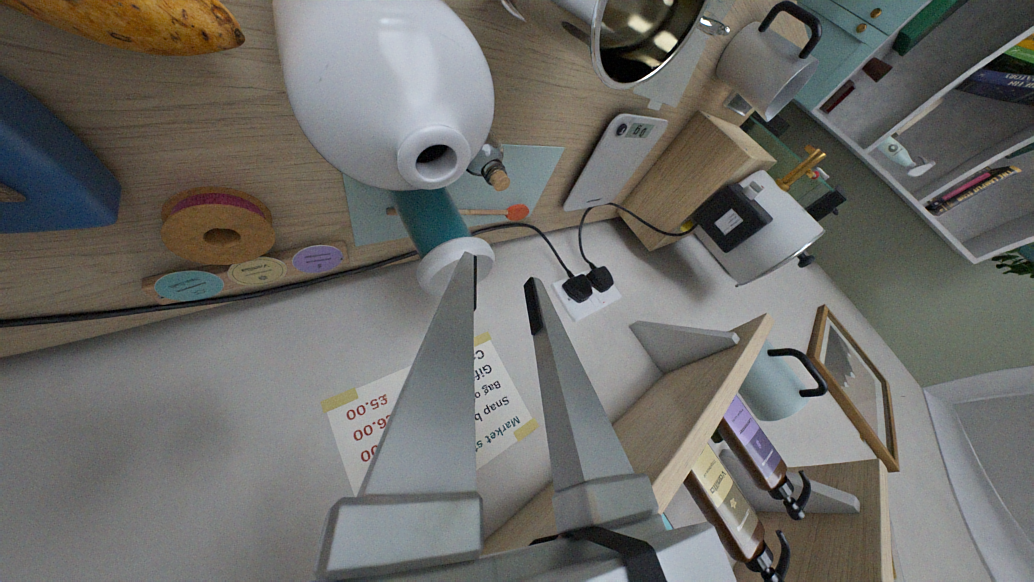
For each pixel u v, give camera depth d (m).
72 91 0.112
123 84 0.119
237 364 0.266
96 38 0.087
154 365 0.233
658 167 0.562
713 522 0.248
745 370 0.321
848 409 0.700
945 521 0.641
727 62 0.373
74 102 0.114
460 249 0.206
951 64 0.874
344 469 0.260
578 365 0.111
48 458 0.177
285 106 0.173
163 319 0.241
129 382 0.218
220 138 0.165
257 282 0.261
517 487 0.314
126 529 0.175
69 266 0.162
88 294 0.183
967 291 1.004
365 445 0.276
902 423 0.857
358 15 0.082
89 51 0.106
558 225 0.570
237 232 0.214
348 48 0.084
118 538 0.172
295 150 0.200
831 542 0.294
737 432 0.314
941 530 0.609
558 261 0.560
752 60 0.345
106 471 0.185
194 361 0.250
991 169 0.782
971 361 1.032
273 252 0.261
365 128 0.102
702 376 0.355
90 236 0.158
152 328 0.247
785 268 1.142
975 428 0.916
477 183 0.342
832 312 1.120
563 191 0.470
